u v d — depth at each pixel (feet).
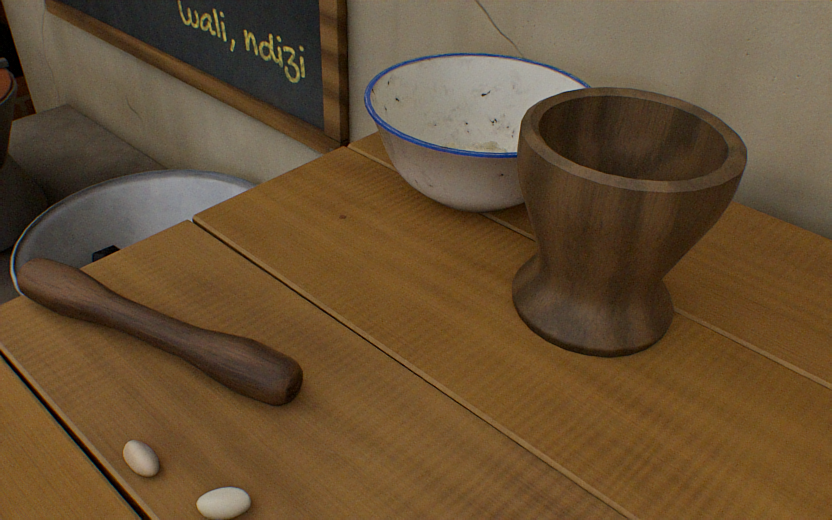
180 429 1.210
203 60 3.435
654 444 1.211
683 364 1.362
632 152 1.424
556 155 1.168
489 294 1.511
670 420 1.253
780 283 1.566
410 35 2.487
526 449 1.206
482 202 1.630
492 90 1.936
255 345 1.242
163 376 1.306
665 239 1.171
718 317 1.472
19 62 5.259
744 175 1.893
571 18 2.037
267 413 1.243
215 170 3.905
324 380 1.307
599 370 1.344
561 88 1.836
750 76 1.771
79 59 4.505
